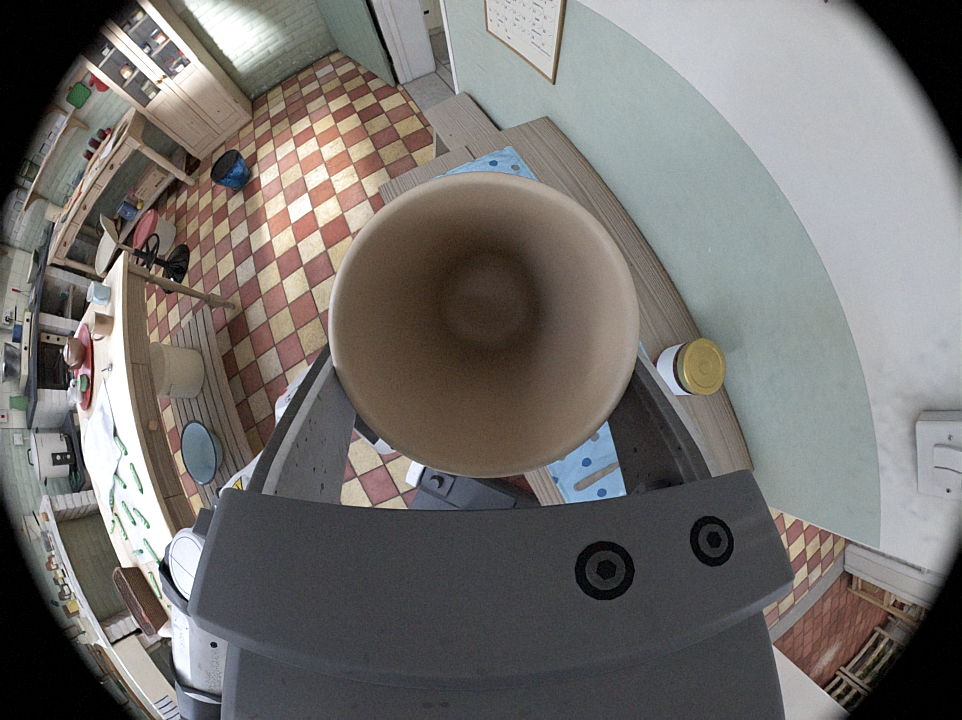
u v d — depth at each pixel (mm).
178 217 1566
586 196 493
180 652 124
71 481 828
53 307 1000
